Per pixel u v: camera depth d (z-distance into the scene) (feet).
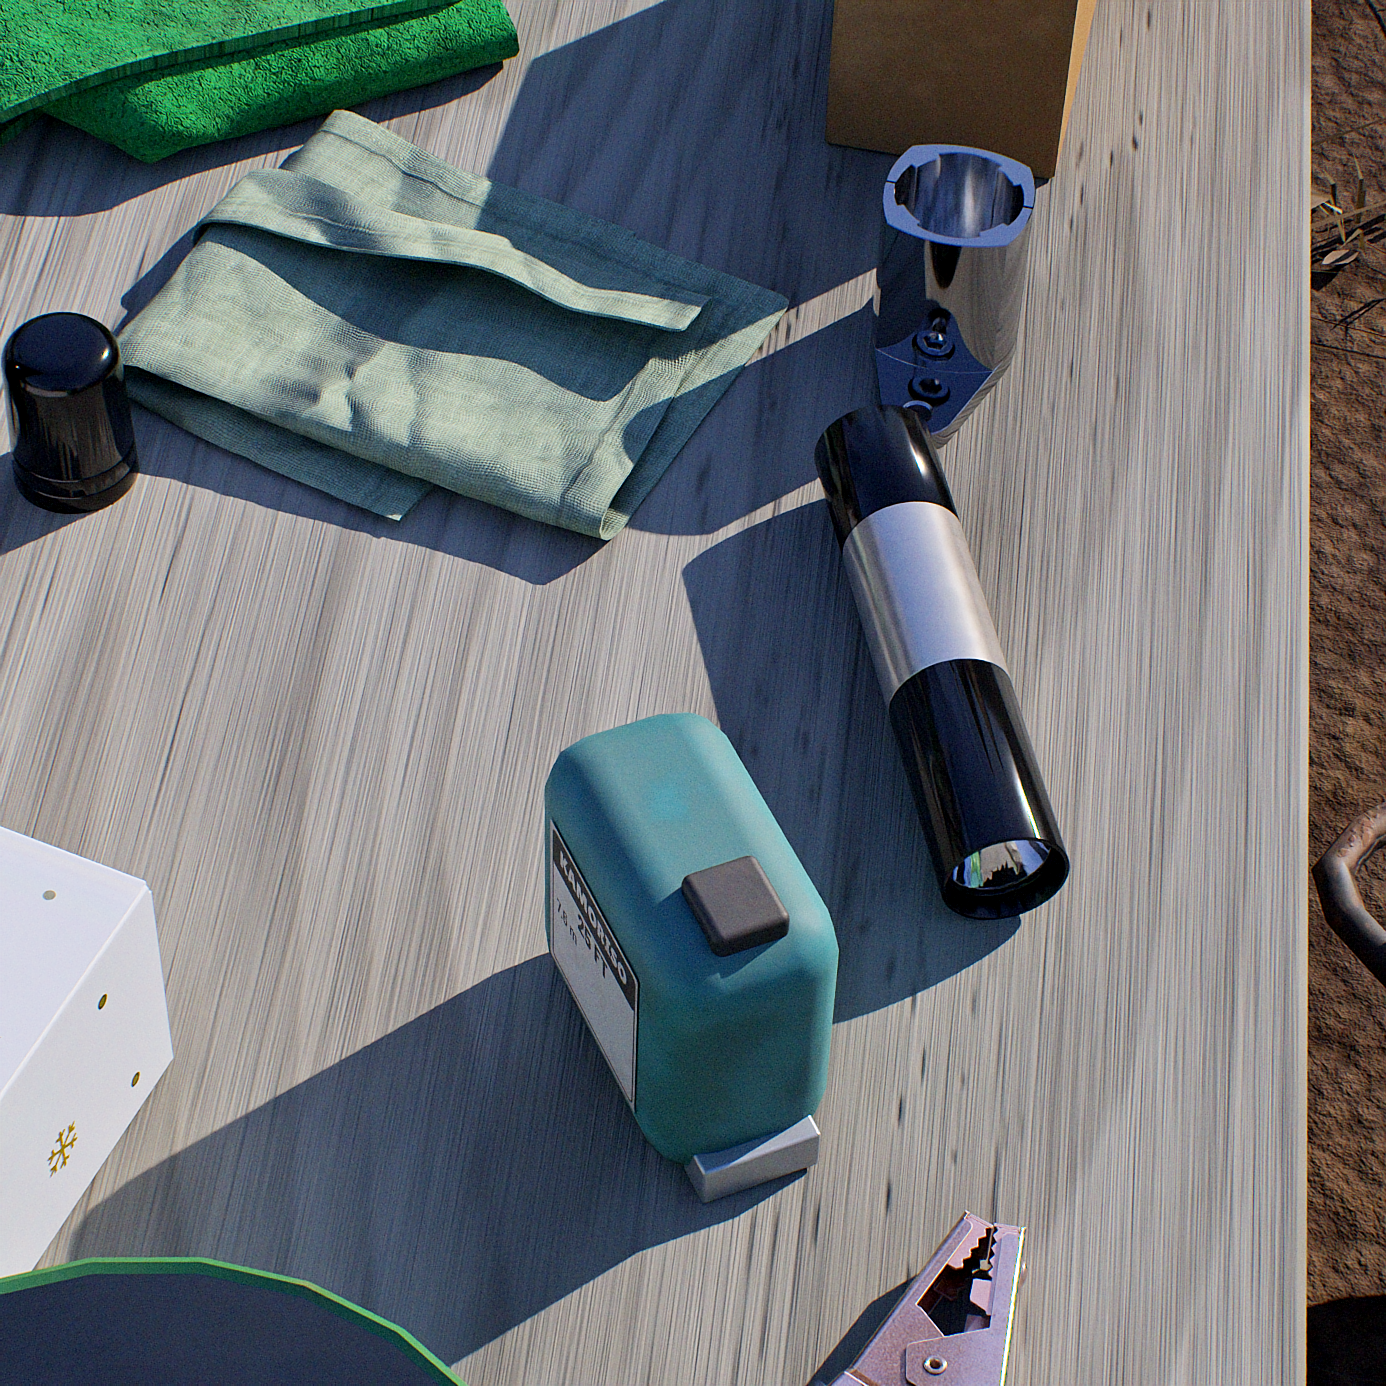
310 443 2.928
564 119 3.209
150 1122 2.519
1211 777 2.744
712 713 2.772
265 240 3.040
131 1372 1.958
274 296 3.009
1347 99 7.141
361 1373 1.905
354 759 2.733
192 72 3.127
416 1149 2.511
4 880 2.401
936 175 2.966
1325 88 7.161
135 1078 2.497
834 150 3.192
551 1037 2.575
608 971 2.433
